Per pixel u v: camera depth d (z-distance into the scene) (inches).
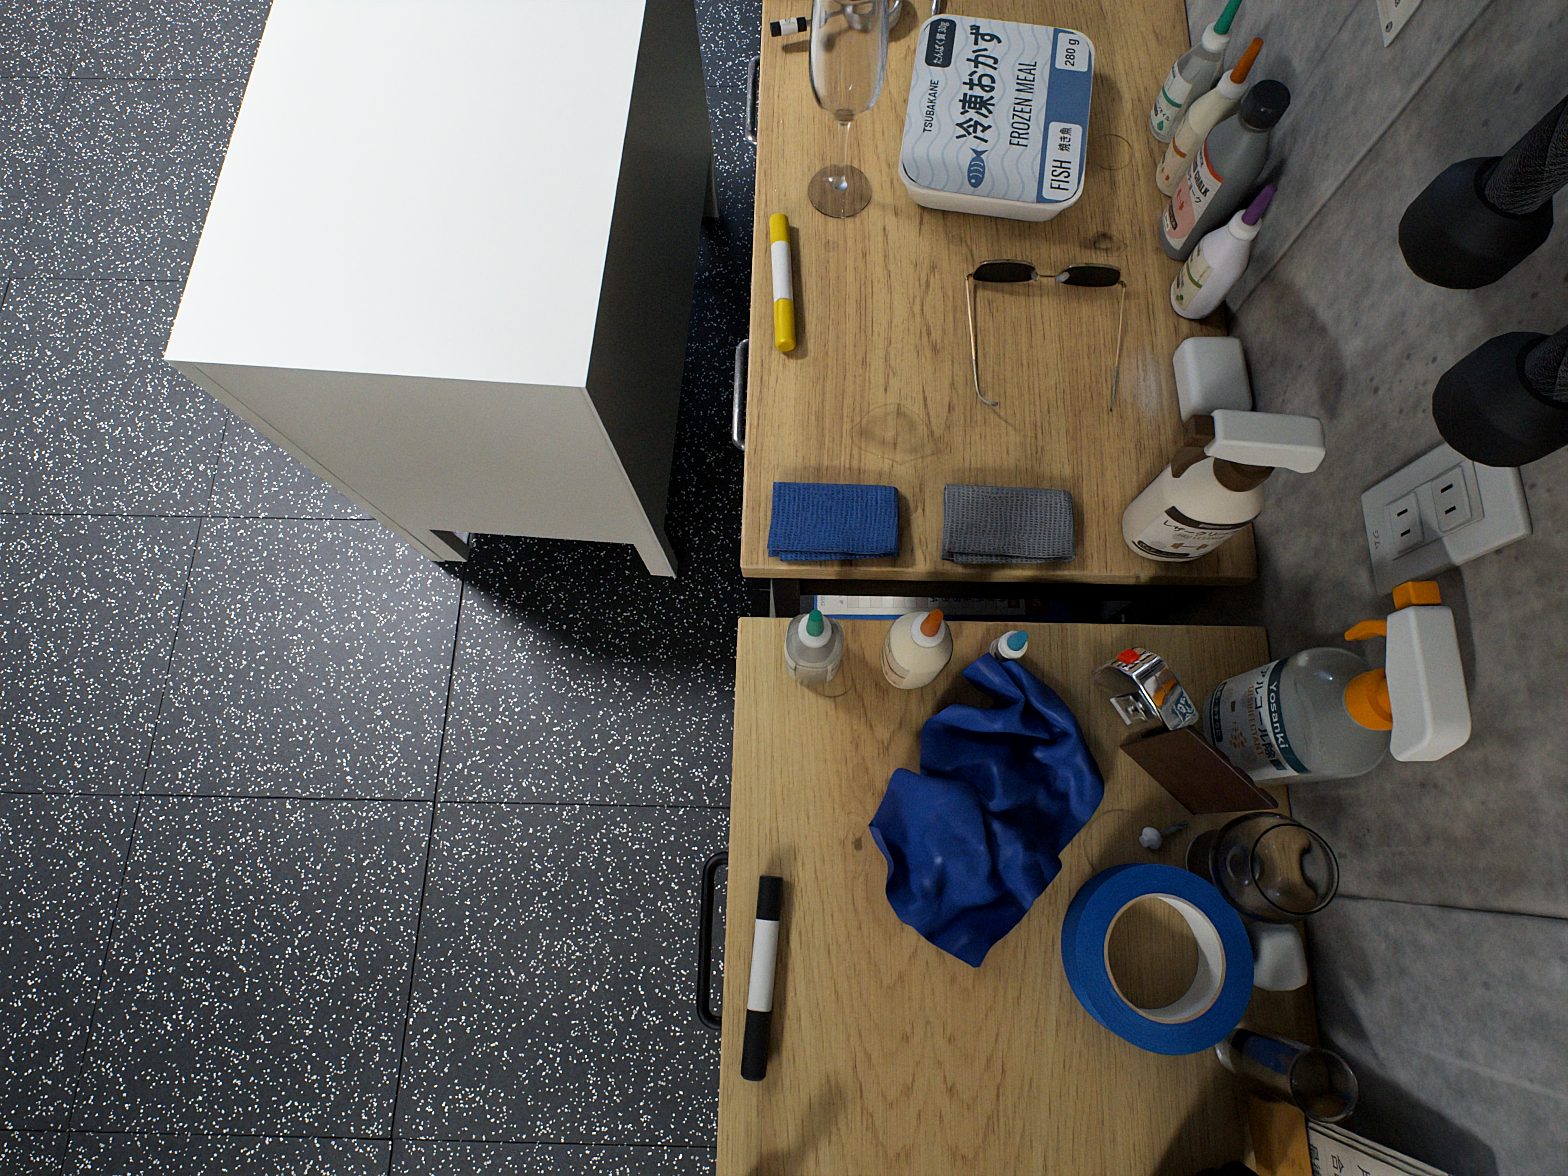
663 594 62.58
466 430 41.46
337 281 37.77
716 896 56.96
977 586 32.49
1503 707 18.23
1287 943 24.02
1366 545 22.79
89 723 60.23
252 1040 54.74
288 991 55.51
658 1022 54.92
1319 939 24.53
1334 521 24.19
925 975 24.75
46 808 58.68
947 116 31.00
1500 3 18.65
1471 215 15.27
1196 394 28.31
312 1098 53.84
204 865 57.63
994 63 31.64
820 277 31.03
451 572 63.11
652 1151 52.97
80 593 62.79
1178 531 25.52
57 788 59.03
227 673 61.15
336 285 37.71
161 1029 54.94
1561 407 14.07
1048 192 30.10
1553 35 17.30
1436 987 20.00
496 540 63.76
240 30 76.89
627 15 41.74
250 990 55.53
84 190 72.32
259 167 39.42
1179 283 29.85
